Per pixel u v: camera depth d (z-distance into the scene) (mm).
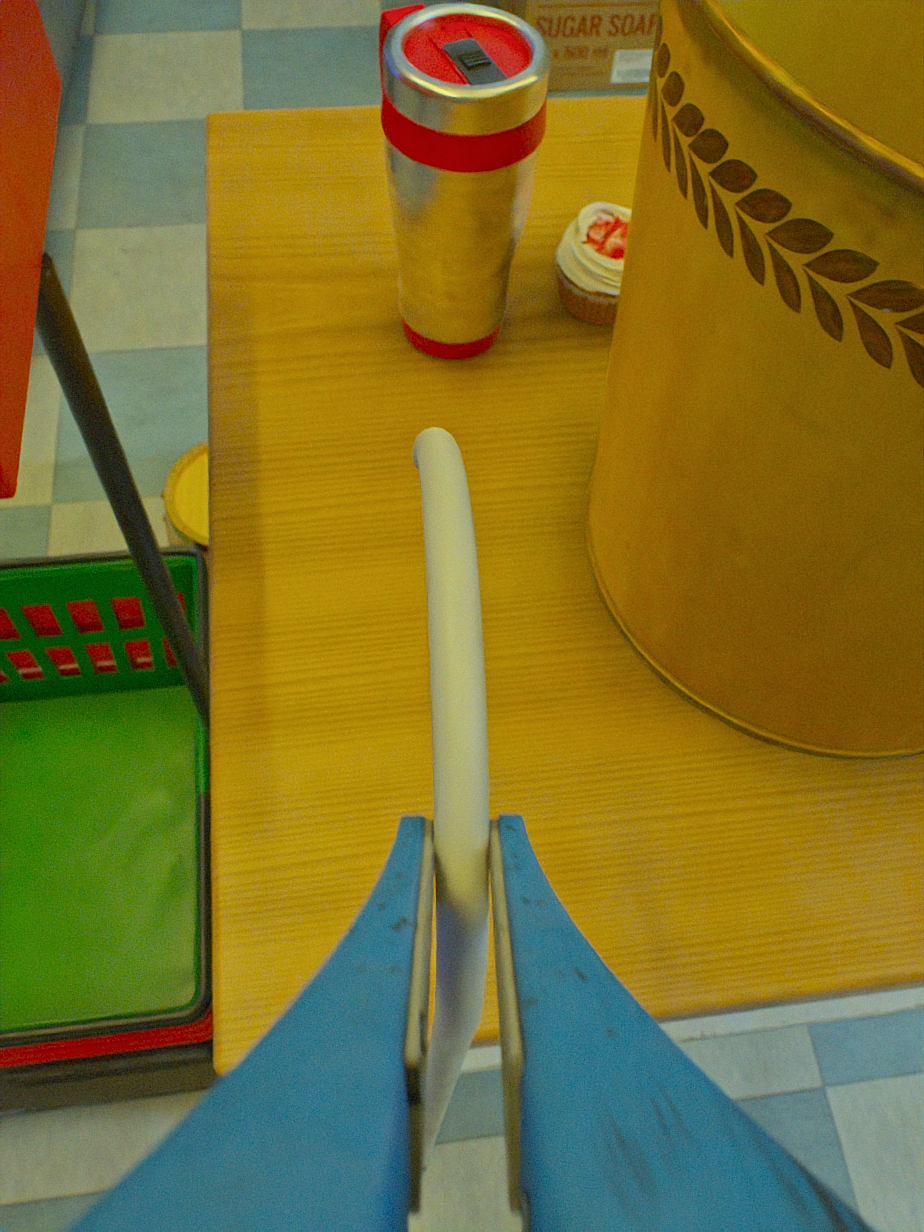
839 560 363
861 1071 1153
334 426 588
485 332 604
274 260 656
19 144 425
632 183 712
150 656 1147
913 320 270
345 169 705
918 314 268
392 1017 95
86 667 1138
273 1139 78
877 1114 1131
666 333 365
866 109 489
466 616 141
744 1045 1162
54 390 1605
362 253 663
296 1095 83
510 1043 92
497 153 490
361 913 116
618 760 491
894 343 280
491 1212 1067
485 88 466
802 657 426
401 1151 82
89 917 1052
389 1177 76
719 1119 80
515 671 513
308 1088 84
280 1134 79
